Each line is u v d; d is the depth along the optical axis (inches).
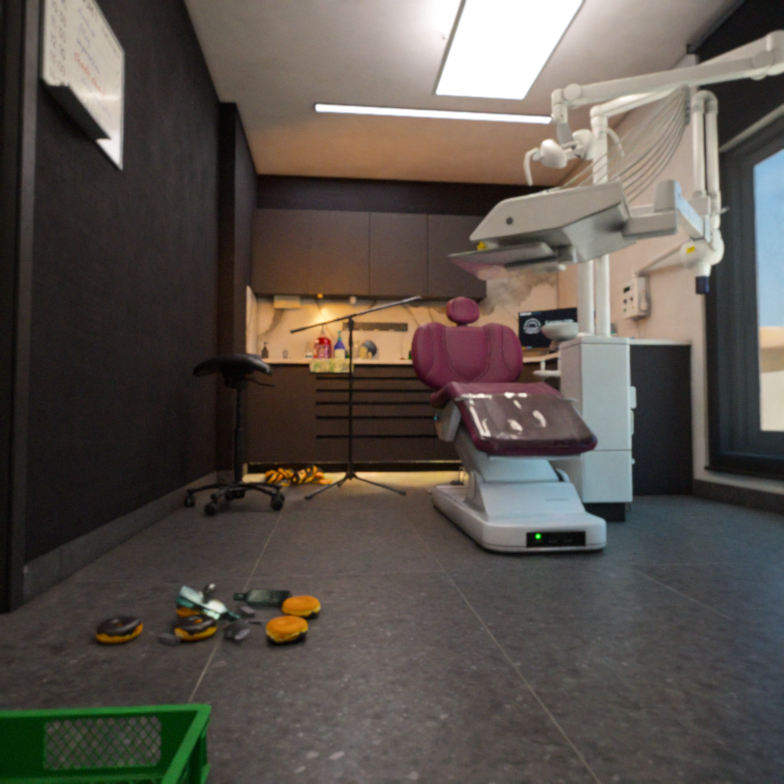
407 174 213.66
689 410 139.75
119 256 86.27
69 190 69.69
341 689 40.58
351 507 120.46
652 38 136.56
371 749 33.30
